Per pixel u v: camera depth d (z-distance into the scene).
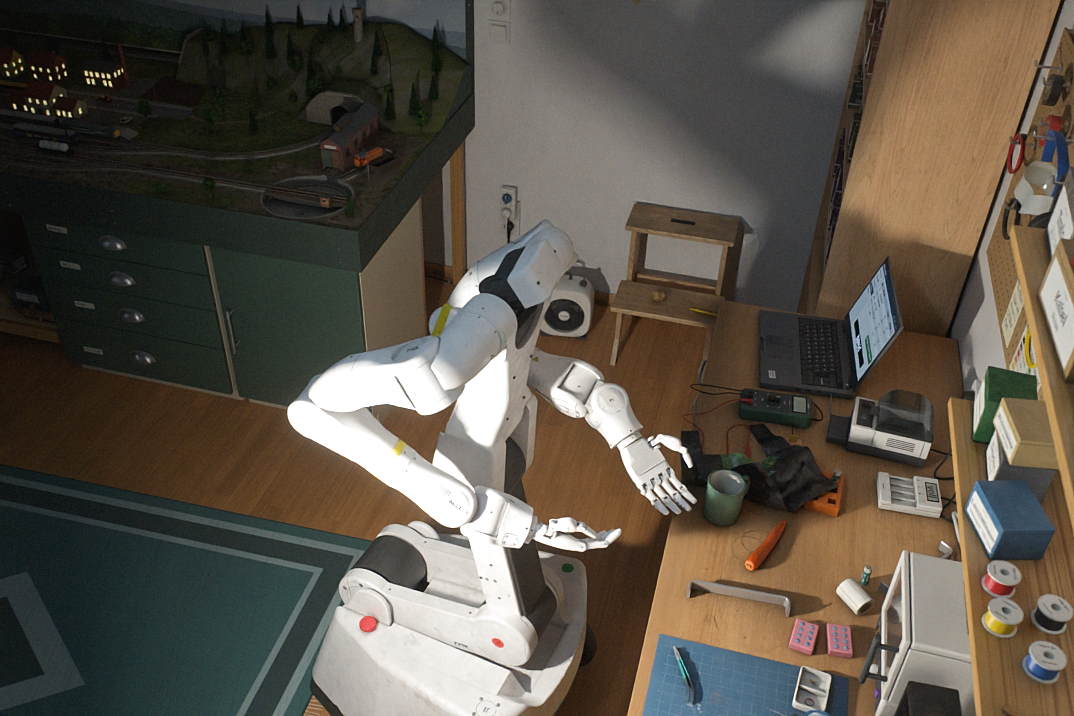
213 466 3.325
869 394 2.501
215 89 3.719
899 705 1.664
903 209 2.625
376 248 3.072
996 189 2.589
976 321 2.537
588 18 3.484
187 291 3.273
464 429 1.929
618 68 3.560
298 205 3.082
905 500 2.180
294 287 3.141
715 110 3.555
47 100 3.429
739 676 1.829
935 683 1.666
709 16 3.371
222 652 2.738
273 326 3.263
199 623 2.812
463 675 2.264
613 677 2.712
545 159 3.847
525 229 4.055
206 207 3.001
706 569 2.033
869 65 2.720
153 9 3.913
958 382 2.550
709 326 3.627
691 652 1.868
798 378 2.515
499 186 3.970
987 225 2.615
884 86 2.456
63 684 2.645
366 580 2.360
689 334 3.998
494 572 2.178
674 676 1.826
